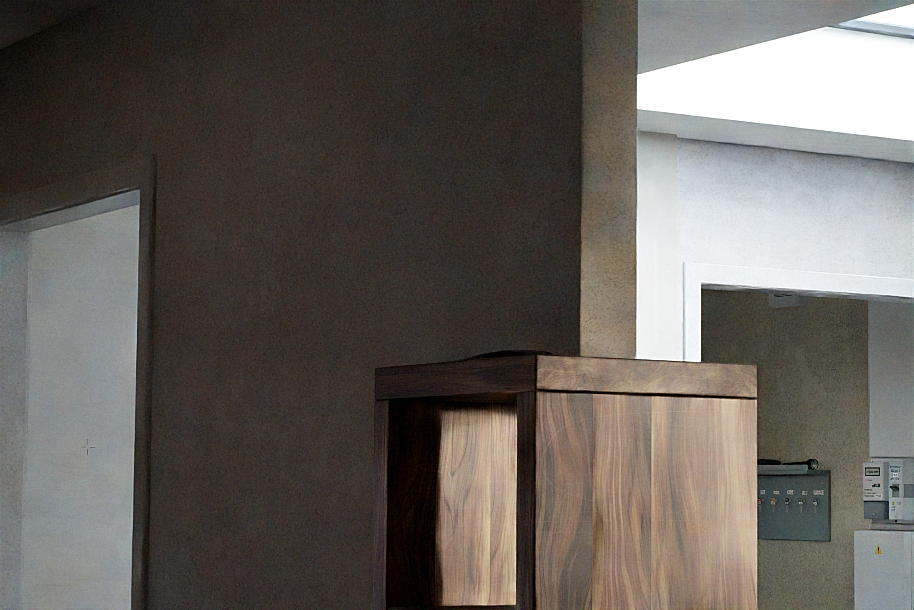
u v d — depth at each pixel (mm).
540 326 3485
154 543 4651
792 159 7041
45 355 5719
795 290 7012
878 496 8002
